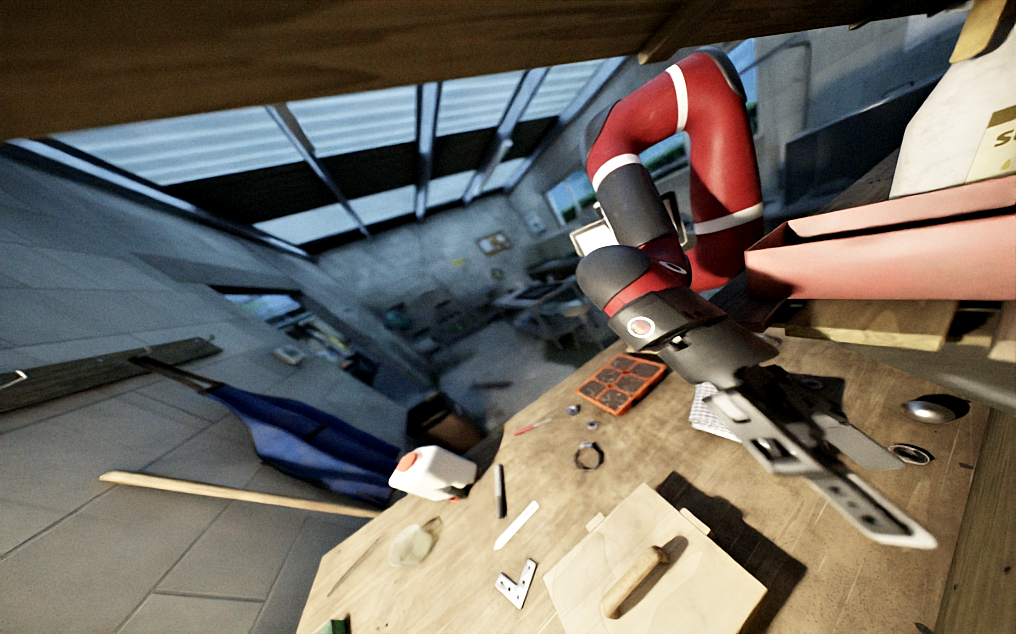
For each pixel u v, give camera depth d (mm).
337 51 93
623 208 361
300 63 91
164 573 437
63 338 600
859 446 165
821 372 479
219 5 68
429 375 3522
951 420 326
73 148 1155
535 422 688
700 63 318
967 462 299
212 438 674
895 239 155
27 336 553
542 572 372
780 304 226
